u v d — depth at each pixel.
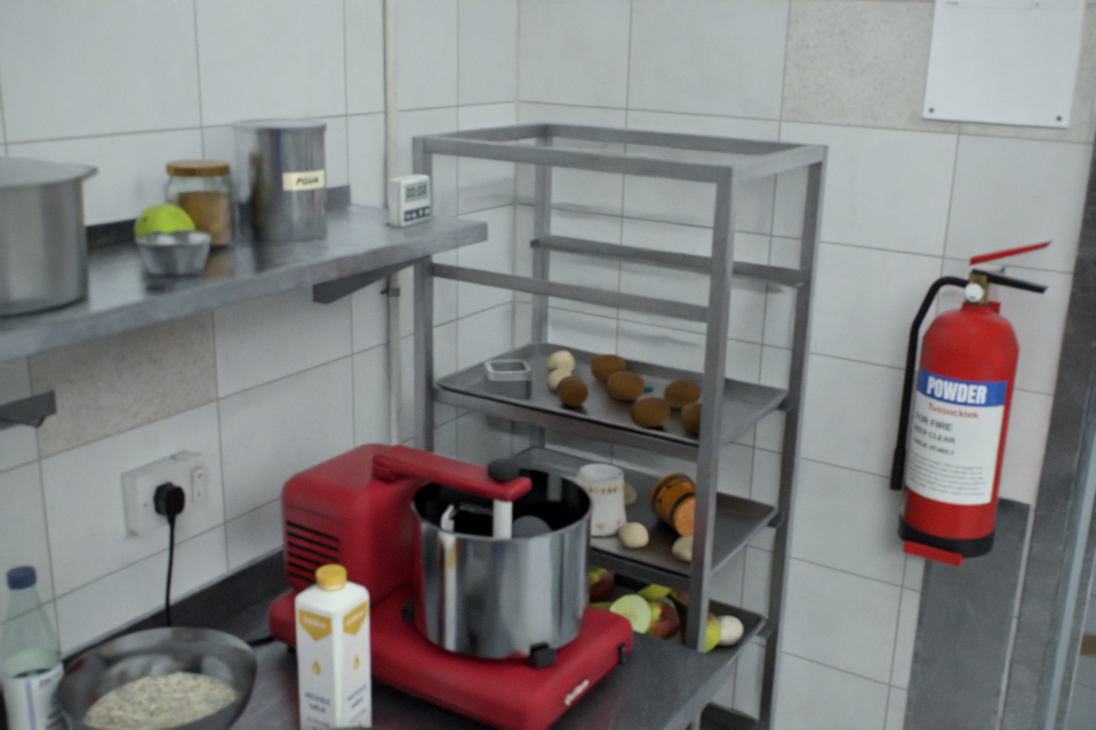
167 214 1.412
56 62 1.413
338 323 1.936
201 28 1.590
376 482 1.659
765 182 2.039
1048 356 1.855
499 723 1.501
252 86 1.686
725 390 2.074
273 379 1.828
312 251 1.513
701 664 1.718
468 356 2.281
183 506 1.633
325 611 1.433
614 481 1.995
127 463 1.612
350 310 1.957
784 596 2.140
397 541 1.682
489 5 2.140
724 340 1.675
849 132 1.941
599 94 2.171
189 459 1.660
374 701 1.603
